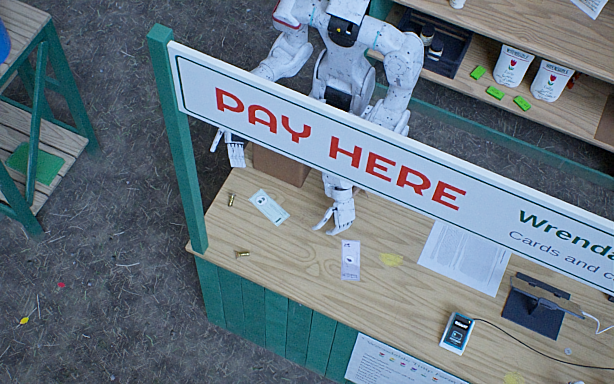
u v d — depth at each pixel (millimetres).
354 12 2533
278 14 2711
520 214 1655
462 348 2594
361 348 2854
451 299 2703
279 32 4403
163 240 3754
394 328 2644
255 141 1914
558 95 3780
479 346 2625
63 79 3337
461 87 3842
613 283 1715
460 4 3423
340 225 2690
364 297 2694
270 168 2863
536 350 2625
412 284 2724
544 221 1636
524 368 2594
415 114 4165
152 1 4479
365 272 2740
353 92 2986
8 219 3777
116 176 3914
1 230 3747
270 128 1829
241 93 1758
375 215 2850
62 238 3739
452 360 2598
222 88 1777
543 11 3466
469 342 2630
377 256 2771
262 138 1885
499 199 1644
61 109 4094
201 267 2927
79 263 3680
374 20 2638
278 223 2819
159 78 1848
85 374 3427
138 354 3479
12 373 3418
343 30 2647
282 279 2715
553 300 2552
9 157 3651
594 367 2601
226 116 1876
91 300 3591
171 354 3485
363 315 2662
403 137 1638
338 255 2767
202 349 3501
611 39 3402
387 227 2828
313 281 2716
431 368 2695
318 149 1809
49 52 3188
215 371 3455
